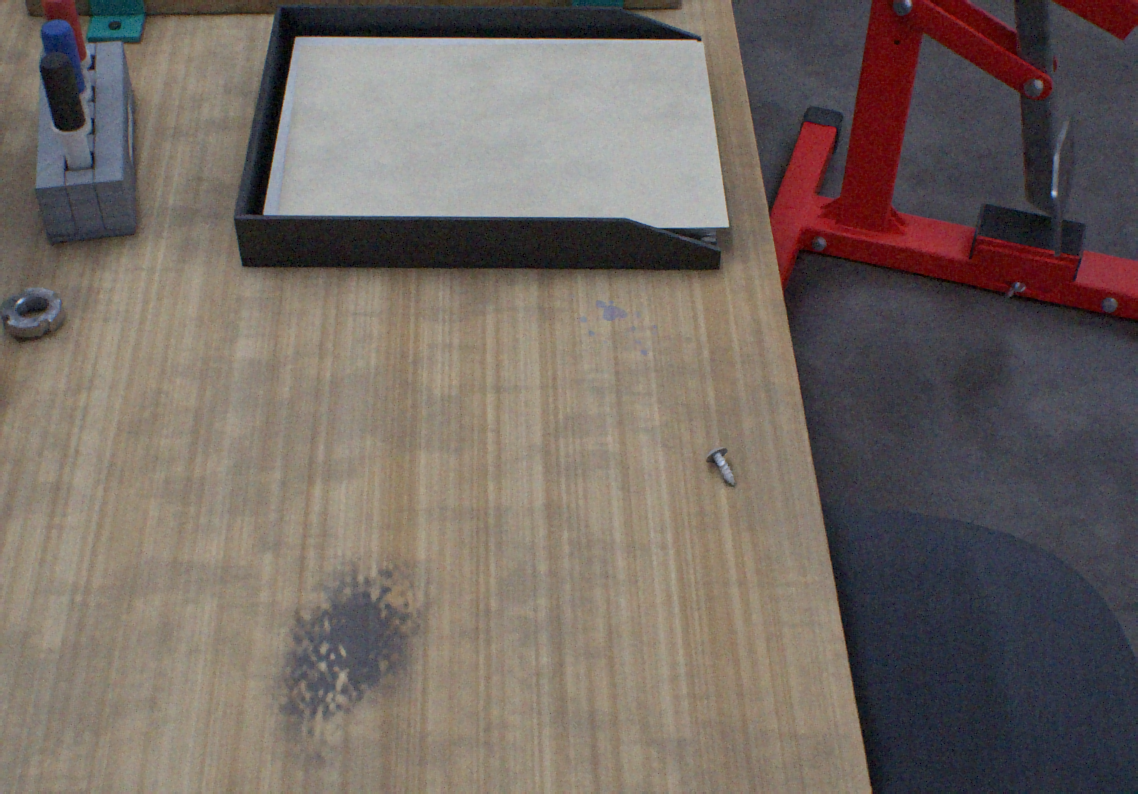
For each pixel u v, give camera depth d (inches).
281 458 28.36
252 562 26.88
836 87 84.57
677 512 27.66
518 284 31.30
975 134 82.14
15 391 29.33
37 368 29.71
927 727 37.14
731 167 33.66
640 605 26.39
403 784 24.21
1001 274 73.51
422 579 26.68
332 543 27.15
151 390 29.38
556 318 30.70
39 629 25.96
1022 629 39.03
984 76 85.32
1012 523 65.75
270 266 31.52
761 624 26.17
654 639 25.96
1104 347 72.34
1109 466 67.78
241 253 31.28
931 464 67.76
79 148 31.03
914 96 84.14
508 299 31.02
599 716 25.01
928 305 73.98
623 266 31.53
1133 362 71.75
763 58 86.16
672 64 34.91
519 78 34.53
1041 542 65.13
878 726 37.15
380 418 28.99
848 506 42.58
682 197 32.05
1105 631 39.82
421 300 30.98
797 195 76.47
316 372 29.72
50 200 31.19
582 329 30.51
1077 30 88.11
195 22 36.81
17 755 24.47
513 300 31.01
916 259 74.51
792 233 74.72
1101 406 70.00
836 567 40.21
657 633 26.03
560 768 24.42
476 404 29.24
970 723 37.20
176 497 27.76
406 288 31.19
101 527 27.32
